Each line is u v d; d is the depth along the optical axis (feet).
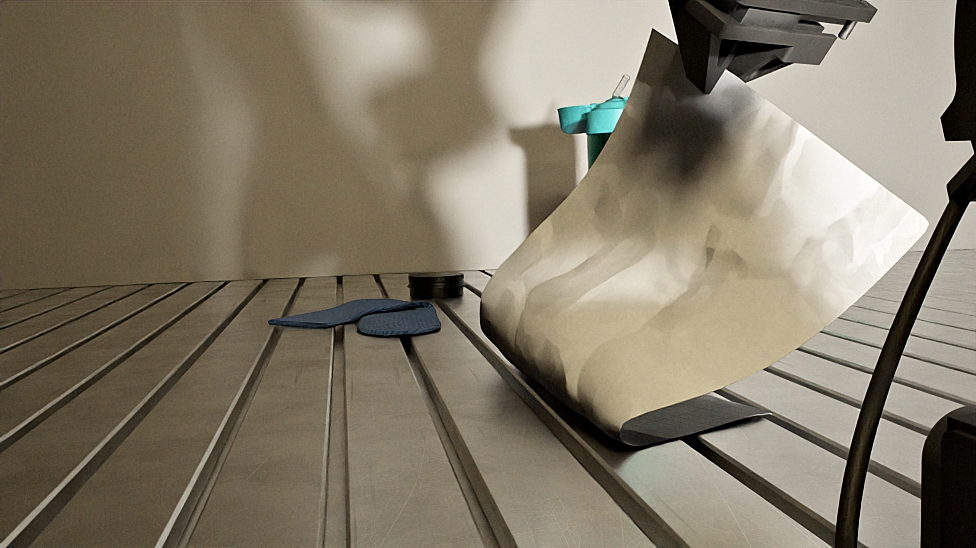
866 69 4.808
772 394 1.638
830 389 1.667
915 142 4.889
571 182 4.593
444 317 2.810
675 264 1.532
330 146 4.381
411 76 4.417
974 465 0.580
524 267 1.844
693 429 1.401
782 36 1.405
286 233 4.380
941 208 4.947
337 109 4.372
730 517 1.032
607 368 1.400
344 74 4.364
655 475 1.192
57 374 2.039
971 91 0.696
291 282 4.172
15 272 4.192
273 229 4.368
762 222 1.431
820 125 4.791
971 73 0.695
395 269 4.482
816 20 1.466
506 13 4.468
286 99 4.329
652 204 1.648
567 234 1.807
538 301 1.721
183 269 4.315
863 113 4.826
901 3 4.810
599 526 1.016
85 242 4.232
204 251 4.324
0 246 4.172
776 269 1.378
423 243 4.494
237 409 1.732
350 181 4.410
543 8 4.497
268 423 1.532
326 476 1.265
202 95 4.264
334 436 1.585
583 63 4.553
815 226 1.354
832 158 1.360
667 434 1.378
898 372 1.796
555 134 4.559
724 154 1.528
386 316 2.756
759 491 1.171
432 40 4.420
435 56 4.428
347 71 4.365
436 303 3.451
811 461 1.233
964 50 0.706
